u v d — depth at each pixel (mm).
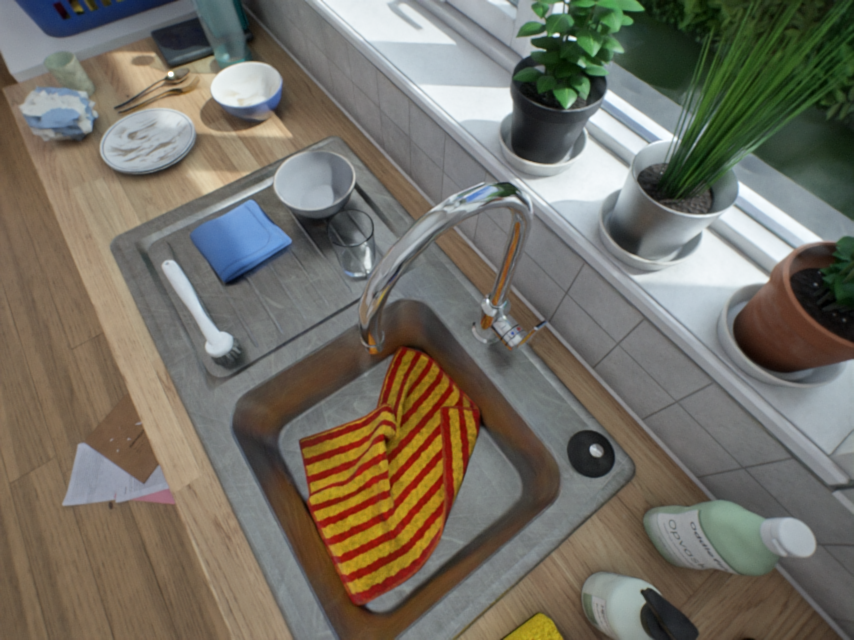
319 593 537
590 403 633
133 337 684
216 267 732
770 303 391
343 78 845
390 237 779
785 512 478
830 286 351
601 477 584
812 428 415
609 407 630
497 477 747
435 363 824
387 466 718
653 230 448
